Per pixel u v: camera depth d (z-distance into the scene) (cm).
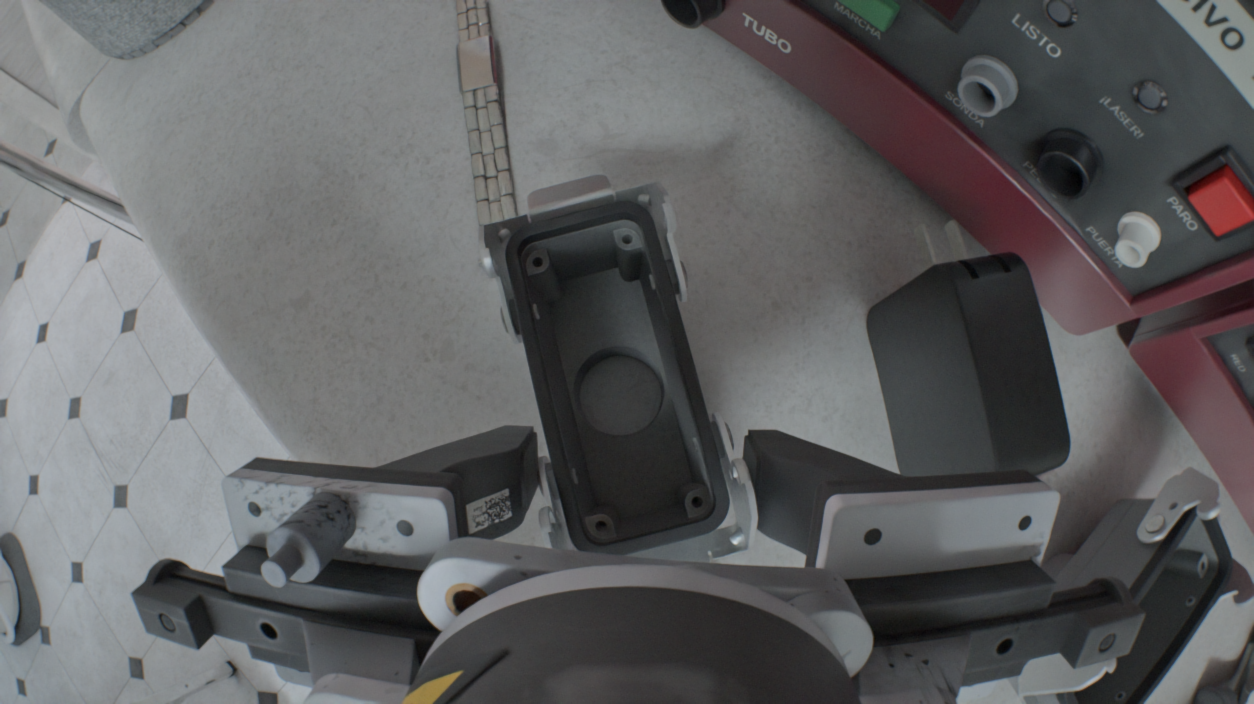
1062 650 7.2
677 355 15.1
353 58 24.5
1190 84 8.9
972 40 13.9
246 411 114.8
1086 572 16.2
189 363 117.4
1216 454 17.4
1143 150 11.6
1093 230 15.3
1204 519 12.3
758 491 13.7
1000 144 16.2
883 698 5.9
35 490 113.3
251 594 7.8
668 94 23.3
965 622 7.4
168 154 24.2
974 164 17.4
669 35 23.9
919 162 19.7
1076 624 7.0
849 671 6.0
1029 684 13.6
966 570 8.0
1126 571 14.2
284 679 9.2
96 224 126.6
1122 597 7.0
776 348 21.2
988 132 16.3
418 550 8.3
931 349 16.4
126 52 24.8
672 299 15.2
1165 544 13.4
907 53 16.4
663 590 5.2
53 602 107.4
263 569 6.5
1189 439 19.6
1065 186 14.5
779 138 22.8
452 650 5.1
